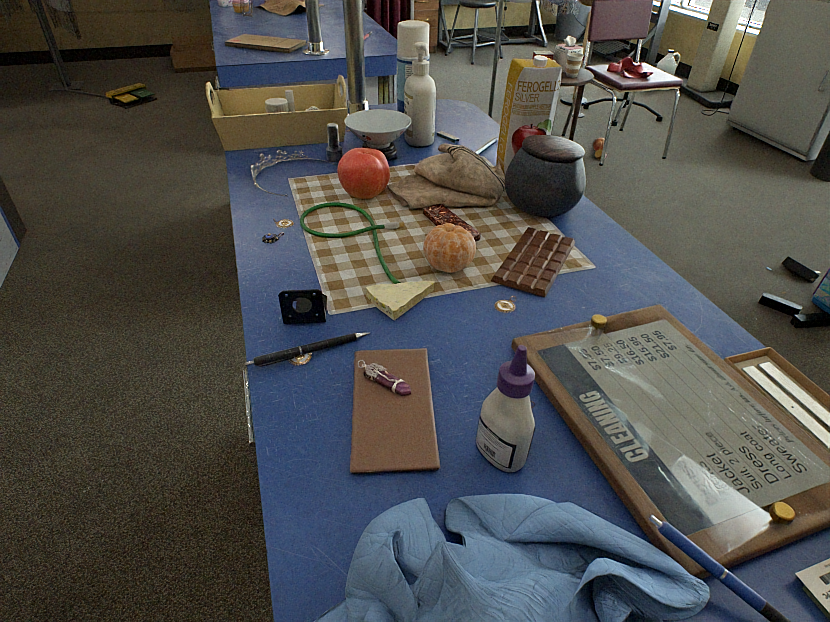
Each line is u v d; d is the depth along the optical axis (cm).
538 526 42.4
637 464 47.8
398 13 456.0
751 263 244.9
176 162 319.9
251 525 142.7
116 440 163.3
